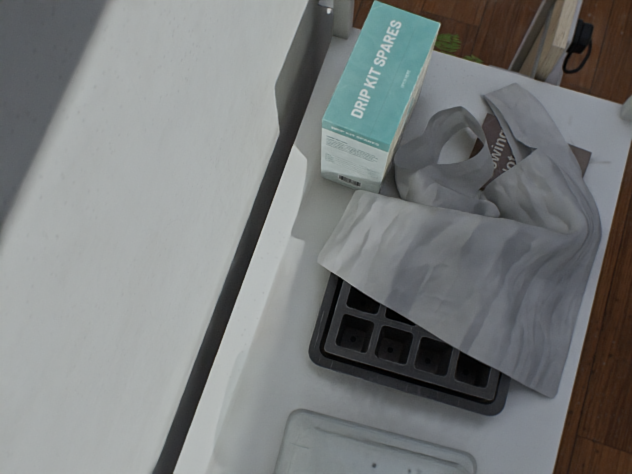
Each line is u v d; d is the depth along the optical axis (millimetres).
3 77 315
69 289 456
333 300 870
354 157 839
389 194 935
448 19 2578
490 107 965
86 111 403
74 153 404
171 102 532
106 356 567
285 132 1029
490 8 2587
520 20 2573
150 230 577
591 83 2505
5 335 392
